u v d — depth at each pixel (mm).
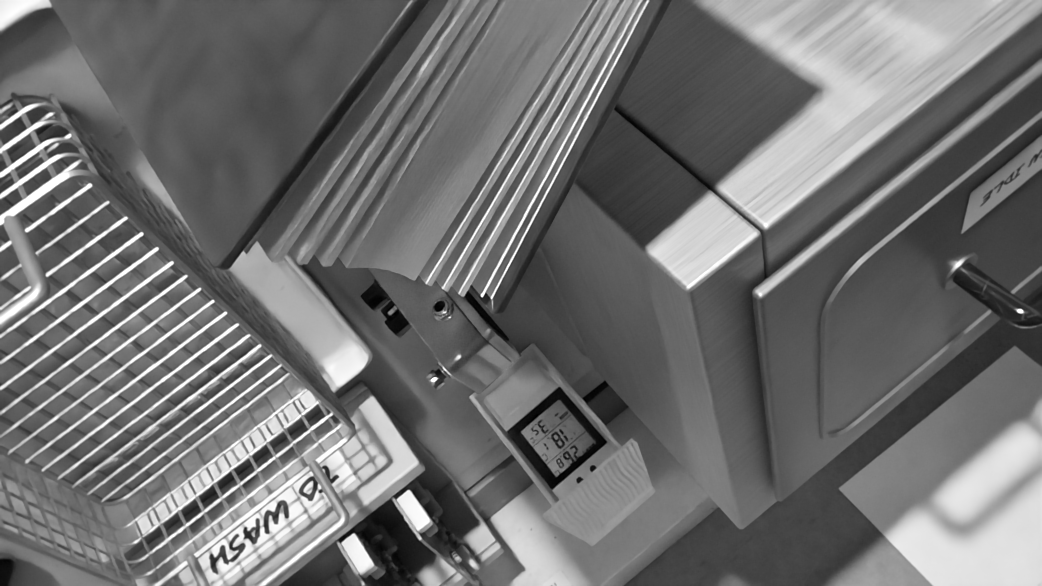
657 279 294
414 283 517
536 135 223
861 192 298
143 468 519
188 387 500
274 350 430
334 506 488
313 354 557
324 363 566
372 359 598
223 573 562
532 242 243
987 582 726
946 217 334
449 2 184
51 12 349
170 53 215
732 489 418
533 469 654
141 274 437
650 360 384
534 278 507
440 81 195
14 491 491
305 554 479
